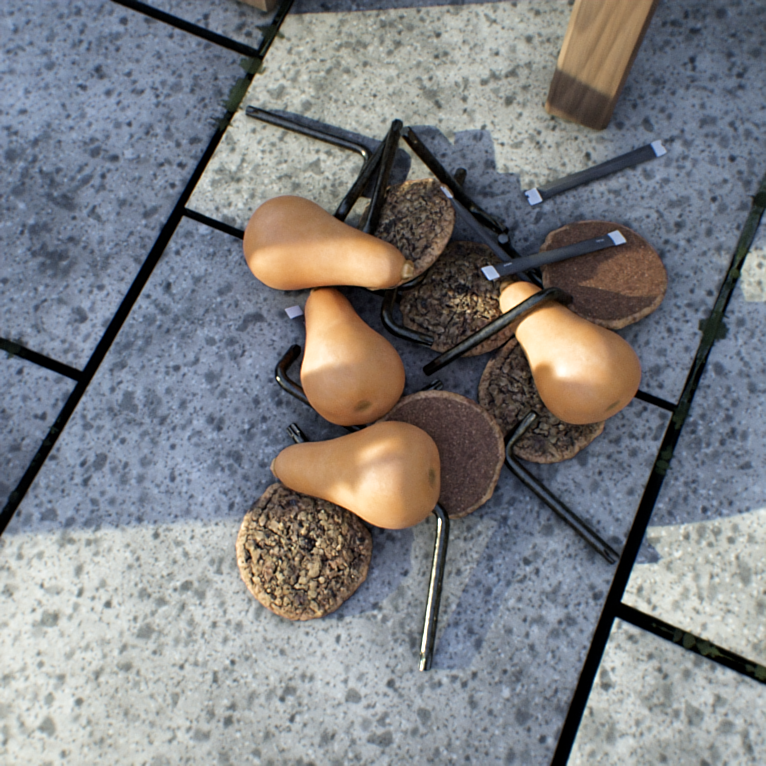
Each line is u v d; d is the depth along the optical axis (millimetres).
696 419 653
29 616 618
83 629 615
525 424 624
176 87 733
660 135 717
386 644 610
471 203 688
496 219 681
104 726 598
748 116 720
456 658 607
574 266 667
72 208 704
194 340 673
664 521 633
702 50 737
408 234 649
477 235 695
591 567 623
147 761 591
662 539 629
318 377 584
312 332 622
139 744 594
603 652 611
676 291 680
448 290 666
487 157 713
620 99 726
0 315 679
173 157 716
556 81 681
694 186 704
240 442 650
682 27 744
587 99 686
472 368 665
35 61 740
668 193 703
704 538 629
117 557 628
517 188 705
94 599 620
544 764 589
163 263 691
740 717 597
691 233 693
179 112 727
